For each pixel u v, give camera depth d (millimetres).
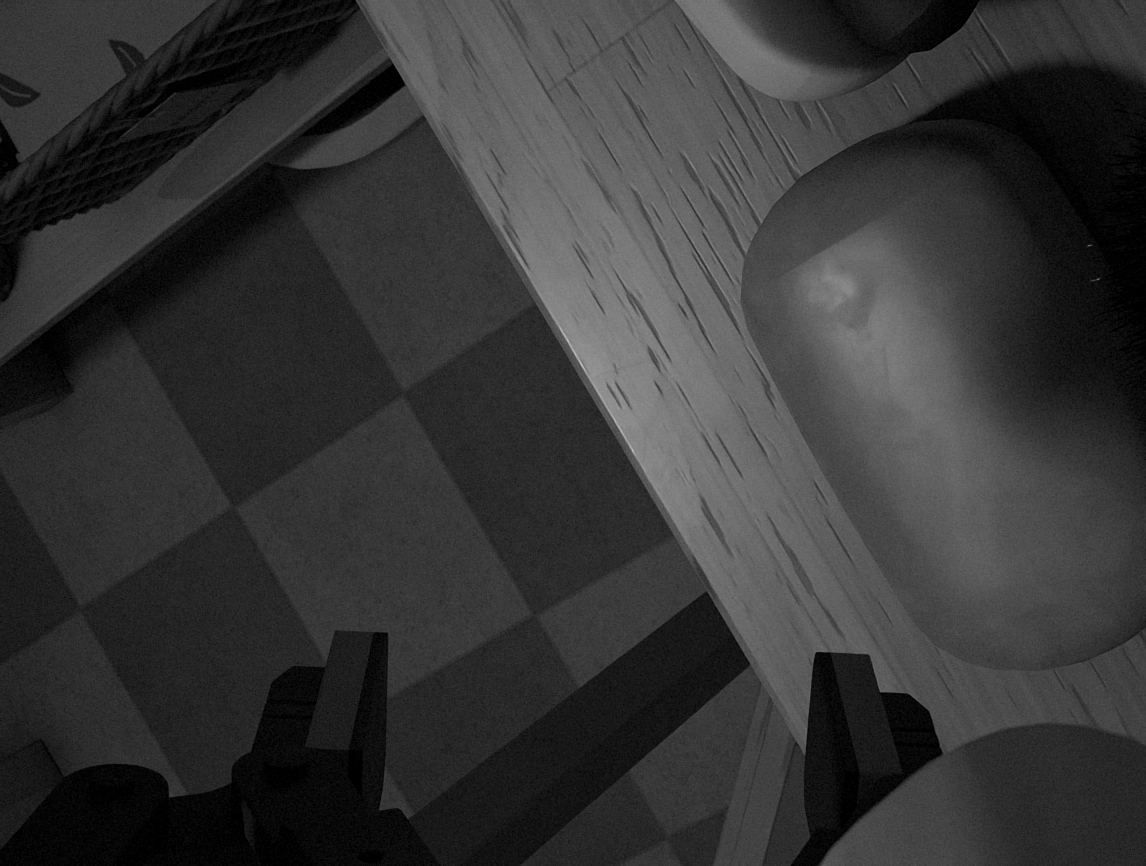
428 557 1533
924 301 353
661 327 409
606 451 1456
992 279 348
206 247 1553
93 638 1676
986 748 120
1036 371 348
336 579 1569
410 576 1542
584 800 983
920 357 356
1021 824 112
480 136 416
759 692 1294
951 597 365
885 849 119
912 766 279
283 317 1539
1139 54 362
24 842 241
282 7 1032
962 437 356
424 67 418
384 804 1596
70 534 1663
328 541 1565
